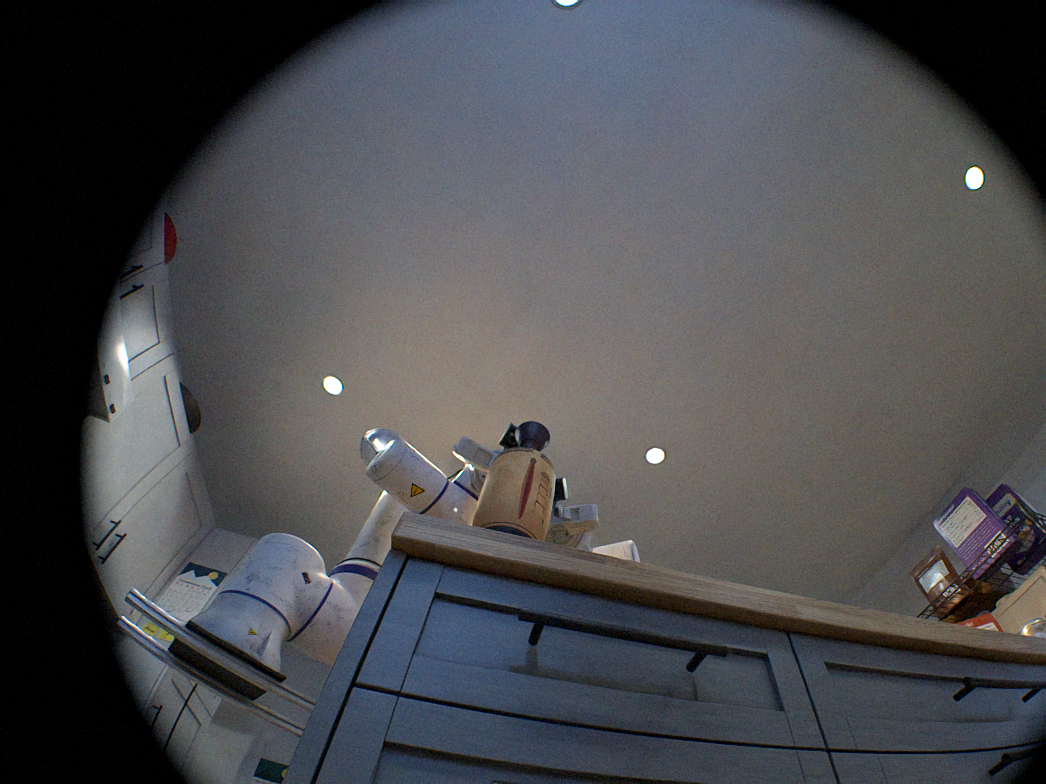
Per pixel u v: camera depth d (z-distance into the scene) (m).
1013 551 1.313
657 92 1.442
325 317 1.899
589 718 0.374
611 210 1.674
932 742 0.444
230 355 1.986
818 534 2.642
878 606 2.752
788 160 1.558
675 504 2.509
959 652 0.575
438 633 0.403
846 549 2.718
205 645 0.666
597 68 1.399
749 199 1.643
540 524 0.616
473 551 0.456
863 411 2.167
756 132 1.508
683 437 2.257
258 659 0.714
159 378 1.537
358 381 2.079
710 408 2.163
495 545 0.471
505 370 2.053
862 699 0.481
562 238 1.733
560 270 1.803
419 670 0.363
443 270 1.798
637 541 2.674
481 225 1.702
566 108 1.474
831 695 0.464
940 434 2.238
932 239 1.694
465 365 2.038
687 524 2.595
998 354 1.972
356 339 1.961
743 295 1.857
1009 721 0.505
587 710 0.379
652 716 0.392
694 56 1.372
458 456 0.826
